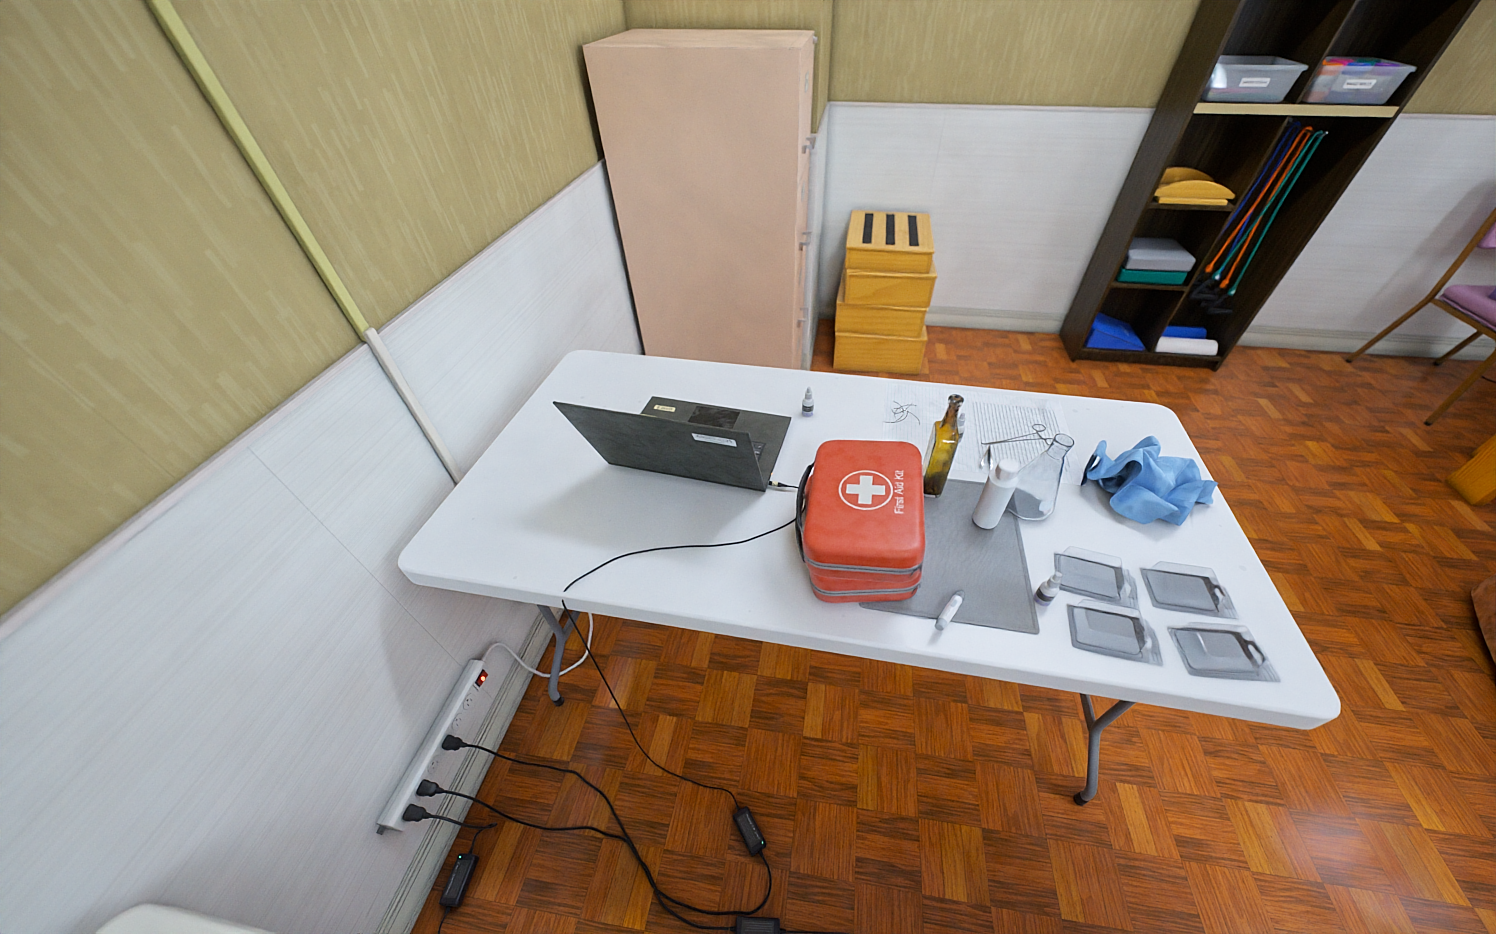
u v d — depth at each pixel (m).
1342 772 1.359
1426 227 2.331
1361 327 2.669
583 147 1.586
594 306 1.739
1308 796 1.321
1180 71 2.010
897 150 2.410
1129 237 2.260
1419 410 2.406
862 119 2.345
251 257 0.734
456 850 1.255
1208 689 0.779
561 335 1.551
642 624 1.672
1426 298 2.363
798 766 1.378
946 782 1.349
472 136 1.128
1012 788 1.339
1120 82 2.138
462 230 1.126
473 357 1.187
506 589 0.921
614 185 1.720
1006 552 0.954
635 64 1.480
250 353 0.744
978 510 0.974
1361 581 1.765
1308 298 2.607
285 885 0.866
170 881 0.704
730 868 1.226
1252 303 2.421
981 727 1.444
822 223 2.683
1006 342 2.846
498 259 1.239
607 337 1.858
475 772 1.334
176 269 0.653
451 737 1.166
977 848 1.250
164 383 0.652
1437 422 2.345
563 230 1.506
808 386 1.326
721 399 1.290
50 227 0.547
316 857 0.918
